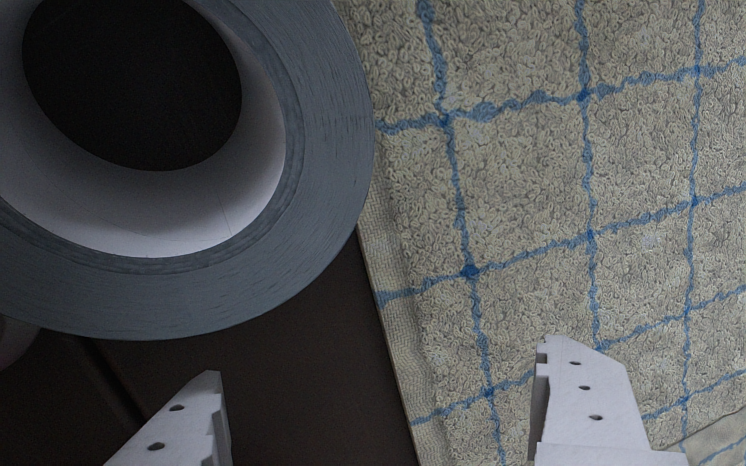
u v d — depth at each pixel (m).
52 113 0.104
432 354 0.159
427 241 0.145
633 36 0.151
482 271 0.156
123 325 0.079
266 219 0.082
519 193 0.153
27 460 0.123
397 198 0.137
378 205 0.135
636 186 0.171
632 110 0.160
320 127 0.081
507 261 0.159
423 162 0.136
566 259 0.169
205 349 0.133
